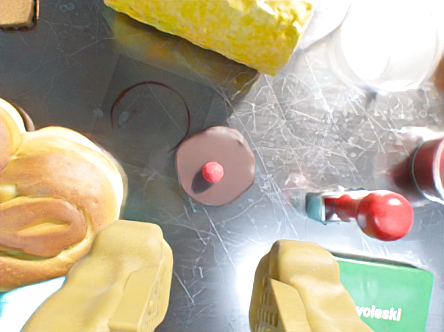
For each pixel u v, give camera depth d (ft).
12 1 0.887
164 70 0.978
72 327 0.218
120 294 0.249
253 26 0.780
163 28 0.857
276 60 0.834
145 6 0.793
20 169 0.773
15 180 0.767
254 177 0.996
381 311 1.035
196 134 0.968
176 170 0.965
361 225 0.798
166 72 0.979
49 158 0.791
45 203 0.780
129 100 0.964
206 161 0.970
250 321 0.333
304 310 0.261
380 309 1.036
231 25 0.784
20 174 0.768
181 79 0.985
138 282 0.269
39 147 0.806
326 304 0.285
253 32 0.788
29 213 0.774
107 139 0.956
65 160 0.804
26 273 0.801
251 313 0.332
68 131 0.889
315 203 0.969
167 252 0.323
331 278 0.300
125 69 0.961
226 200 0.982
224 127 0.986
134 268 0.288
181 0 0.765
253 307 0.330
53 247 0.795
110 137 0.957
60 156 0.803
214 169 0.933
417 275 1.054
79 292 0.255
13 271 0.792
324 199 0.939
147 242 0.296
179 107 0.985
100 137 0.953
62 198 0.790
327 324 0.245
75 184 0.800
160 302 0.316
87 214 0.808
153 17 0.819
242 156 0.987
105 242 0.293
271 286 0.293
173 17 0.801
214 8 0.765
